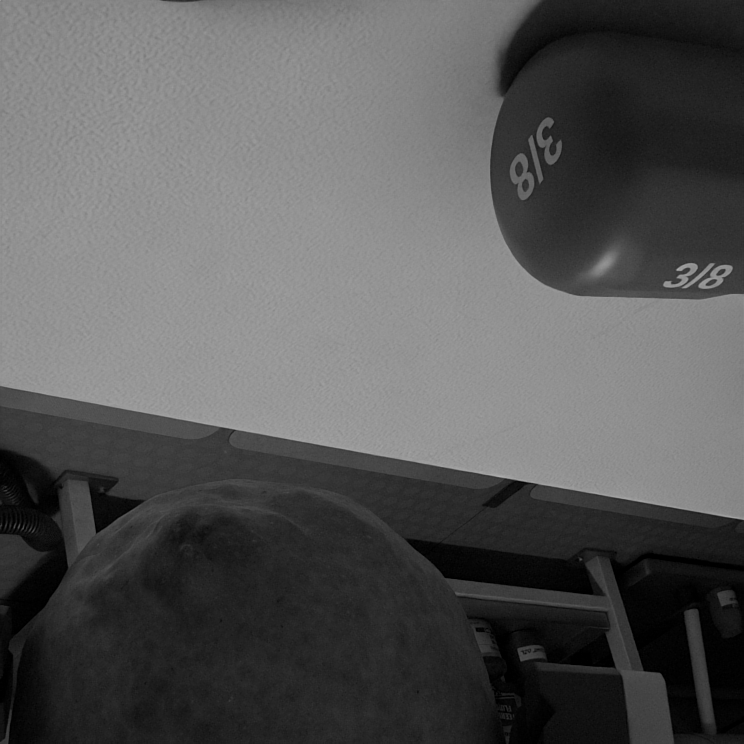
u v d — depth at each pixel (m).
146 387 0.281
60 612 0.168
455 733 0.165
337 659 0.158
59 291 0.252
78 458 2.042
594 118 0.211
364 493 2.307
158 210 0.241
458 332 0.290
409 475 2.289
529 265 0.226
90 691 0.160
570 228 0.215
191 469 2.133
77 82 0.214
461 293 0.279
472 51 0.227
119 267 0.250
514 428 0.326
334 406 0.301
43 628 0.169
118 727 0.157
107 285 0.253
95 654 0.161
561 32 0.228
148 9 0.206
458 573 2.627
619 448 0.345
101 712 0.158
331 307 0.273
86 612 0.165
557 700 0.170
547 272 0.222
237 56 0.217
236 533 0.161
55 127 0.220
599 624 2.617
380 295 0.274
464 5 0.219
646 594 2.868
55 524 1.995
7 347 0.261
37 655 0.167
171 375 0.279
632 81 0.211
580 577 2.768
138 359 0.273
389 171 0.246
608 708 0.170
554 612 2.561
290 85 0.224
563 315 0.293
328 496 0.177
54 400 1.913
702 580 2.879
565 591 2.805
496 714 0.175
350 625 0.161
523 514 2.495
